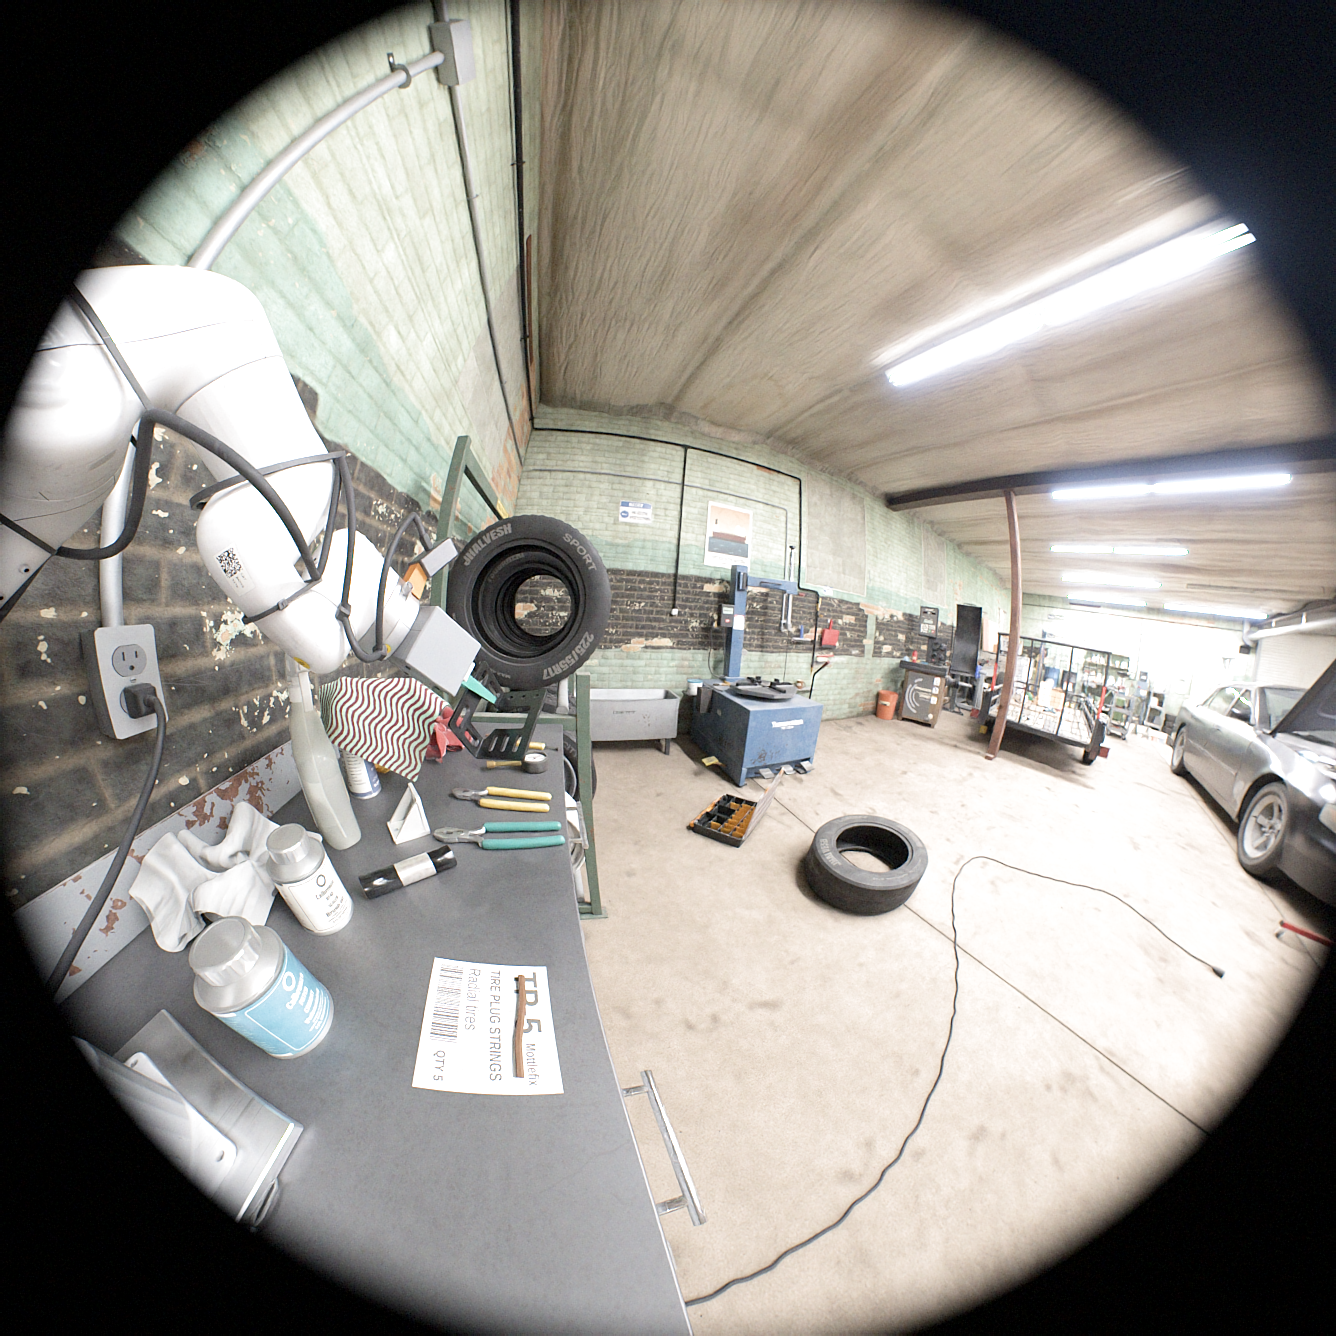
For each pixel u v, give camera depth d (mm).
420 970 130
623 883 1286
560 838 378
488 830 366
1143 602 2075
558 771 588
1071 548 2294
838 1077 303
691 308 1200
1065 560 2976
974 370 940
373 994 83
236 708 154
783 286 908
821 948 866
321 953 84
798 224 475
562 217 450
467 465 745
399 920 171
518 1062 83
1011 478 1939
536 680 1196
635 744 3006
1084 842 770
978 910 772
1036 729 2008
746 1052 454
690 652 3249
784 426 2767
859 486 3667
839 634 3851
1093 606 3916
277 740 237
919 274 480
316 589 133
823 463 3278
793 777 2471
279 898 97
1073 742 1538
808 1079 322
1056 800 1334
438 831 323
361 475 410
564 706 944
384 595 187
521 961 186
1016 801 1544
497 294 595
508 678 1157
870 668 4157
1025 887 748
